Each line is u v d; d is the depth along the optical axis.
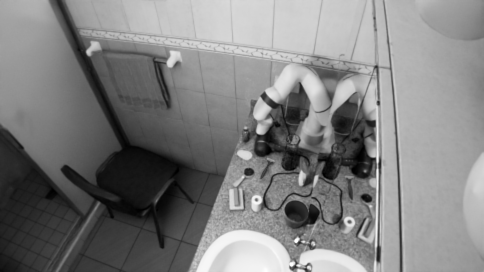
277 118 1.747
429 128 0.236
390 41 0.322
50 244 2.112
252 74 1.601
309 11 1.245
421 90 0.266
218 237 1.295
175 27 1.517
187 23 1.478
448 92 0.263
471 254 0.168
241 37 1.448
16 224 2.225
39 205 2.335
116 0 1.491
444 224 0.182
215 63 1.620
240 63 1.569
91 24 1.666
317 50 1.374
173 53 1.631
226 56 1.563
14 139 1.428
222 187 1.461
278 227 1.312
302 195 1.411
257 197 1.332
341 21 1.233
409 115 0.246
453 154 0.217
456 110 0.248
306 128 1.567
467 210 0.110
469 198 0.108
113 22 1.609
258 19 1.347
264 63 1.523
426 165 0.212
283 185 1.452
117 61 1.714
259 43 1.443
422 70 0.286
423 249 0.172
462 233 0.177
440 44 0.316
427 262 0.167
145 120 2.230
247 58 1.532
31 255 2.058
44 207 2.321
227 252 1.302
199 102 1.898
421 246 0.174
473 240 0.107
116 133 2.353
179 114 2.051
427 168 0.211
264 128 1.425
